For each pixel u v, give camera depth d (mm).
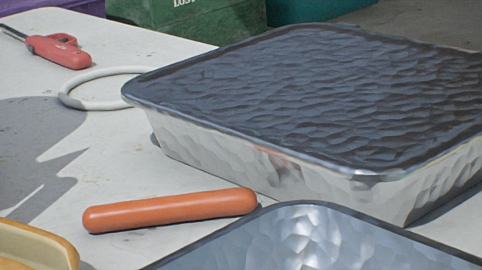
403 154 637
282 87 788
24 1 2956
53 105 988
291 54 874
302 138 679
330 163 628
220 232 556
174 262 529
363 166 619
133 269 648
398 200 646
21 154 865
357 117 709
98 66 1108
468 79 769
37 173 820
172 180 783
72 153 858
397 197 644
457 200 707
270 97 767
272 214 577
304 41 910
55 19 1342
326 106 737
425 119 694
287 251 583
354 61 838
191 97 783
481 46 3410
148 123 915
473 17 3780
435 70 797
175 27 3298
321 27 951
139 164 821
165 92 800
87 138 890
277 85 794
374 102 736
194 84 814
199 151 778
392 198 643
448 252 513
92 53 1162
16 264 592
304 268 585
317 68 828
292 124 706
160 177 791
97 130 908
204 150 771
